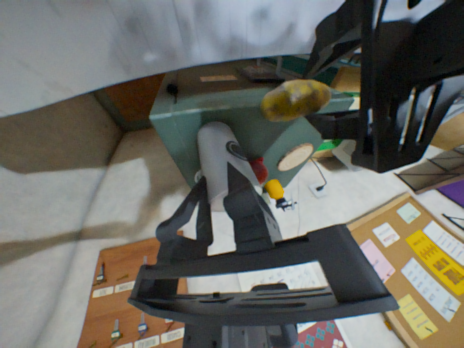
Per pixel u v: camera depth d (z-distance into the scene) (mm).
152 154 774
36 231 324
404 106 58
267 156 321
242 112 194
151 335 285
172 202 569
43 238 336
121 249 418
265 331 61
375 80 53
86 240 445
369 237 467
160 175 668
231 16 114
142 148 811
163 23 105
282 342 73
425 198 603
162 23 104
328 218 536
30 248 301
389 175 713
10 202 285
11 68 92
